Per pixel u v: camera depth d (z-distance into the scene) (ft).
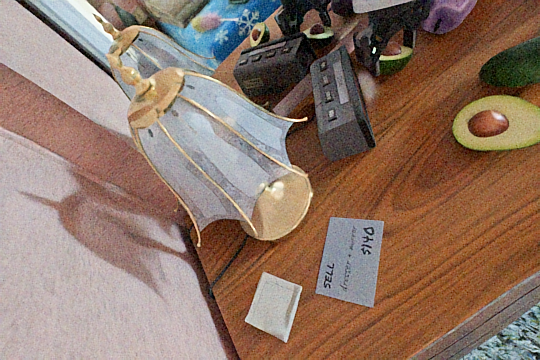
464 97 1.483
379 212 1.429
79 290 1.119
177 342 1.324
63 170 1.643
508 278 1.060
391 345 1.142
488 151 1.297
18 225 1.136
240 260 1.749
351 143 1.576
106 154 1.793
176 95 0.997
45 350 0.889
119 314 1.184
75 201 1.517
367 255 1.356
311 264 1.488
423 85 1.652
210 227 2.036
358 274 1.336
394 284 1.241
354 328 1.242
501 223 1.145
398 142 1.561
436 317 1.109
